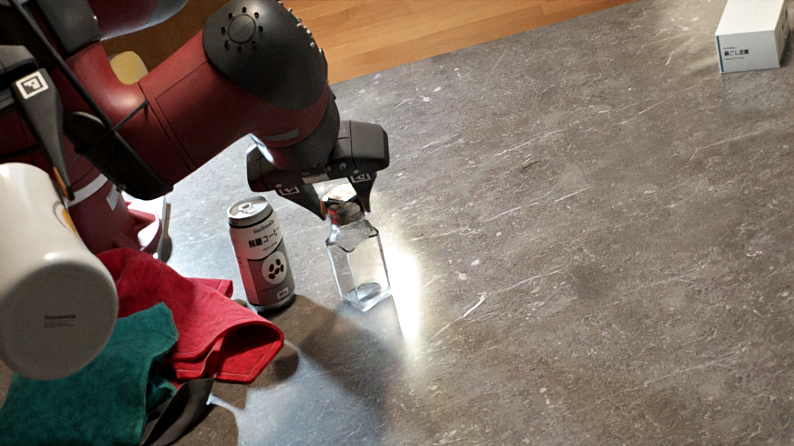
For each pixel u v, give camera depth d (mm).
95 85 1439
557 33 2269
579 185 1893
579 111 2052
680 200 1810
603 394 1545
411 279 1808
